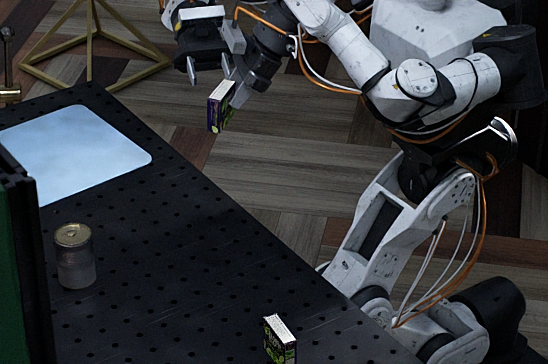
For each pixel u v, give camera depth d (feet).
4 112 10.098
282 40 7.754
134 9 17.539
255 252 8.569
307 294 8.195
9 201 3.795
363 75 7.571
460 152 9.074
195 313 8.027
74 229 8.164
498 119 9.535
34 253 3.945
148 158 9.518
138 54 16.427
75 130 9.848
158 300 8.132
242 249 8.596
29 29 17.020
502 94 8.130
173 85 15.747
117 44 16.659
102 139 9.739
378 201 9.331
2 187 3.780
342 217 13.403
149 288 8.234
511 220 13.377
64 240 8.073
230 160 14.316
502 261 12.777
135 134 9.828
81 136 9.774
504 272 12.625
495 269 12.665
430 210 9.042
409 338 9.840
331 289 8.240
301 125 14.965
